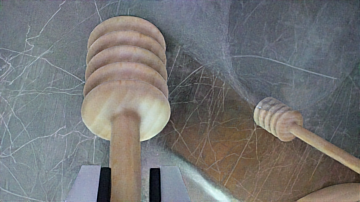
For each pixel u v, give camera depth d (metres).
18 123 0.225
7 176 0.232
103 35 0.113
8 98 0.218
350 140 0.367
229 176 0.312
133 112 0.105
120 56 0.108
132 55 0.109
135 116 0.105
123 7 0.230
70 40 0.222
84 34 0.225
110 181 0.088
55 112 0.232
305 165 0.350
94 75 0.106
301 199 0.360
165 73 0.115
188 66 0.262
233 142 0.303
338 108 0.344
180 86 0.265
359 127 0.366
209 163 0.299
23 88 0.219
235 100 0.290
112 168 0.095
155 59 0.111
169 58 0.254
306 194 0.364
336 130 0.353
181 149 0.282
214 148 0.296
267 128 0.294
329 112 0.341
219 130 0.292
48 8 0.212
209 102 0.280
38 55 0.217
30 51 0.215
